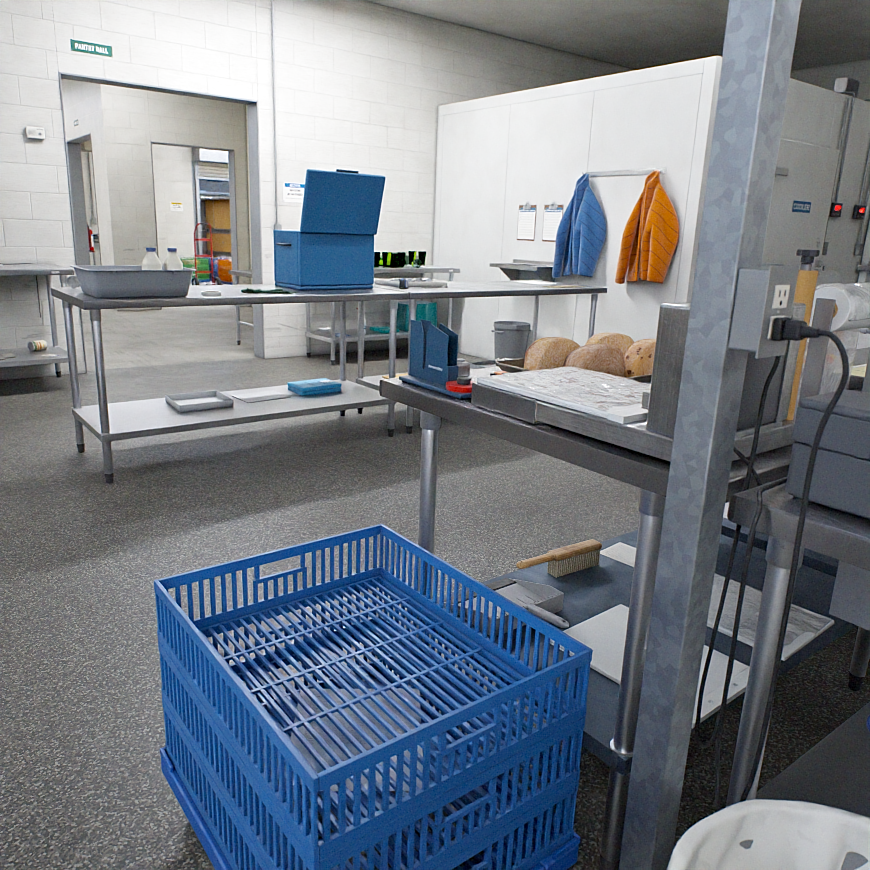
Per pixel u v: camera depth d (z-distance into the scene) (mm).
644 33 7528
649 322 5818
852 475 978
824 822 901
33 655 2133
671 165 5479
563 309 6525
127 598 2474
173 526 3073
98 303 3282
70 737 1802
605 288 5342
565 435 1351
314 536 3025
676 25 7207
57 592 2497
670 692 1088
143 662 2119
